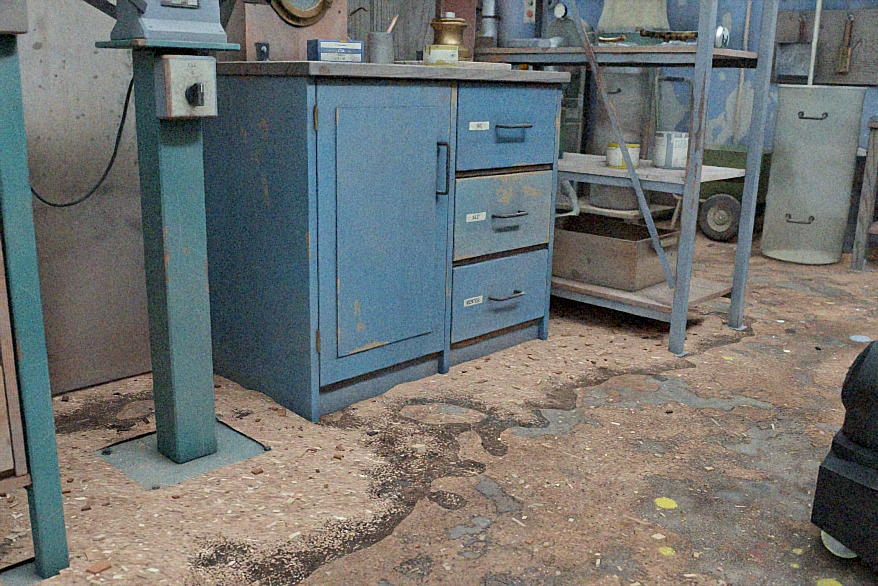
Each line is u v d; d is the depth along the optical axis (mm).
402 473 1643
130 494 1492
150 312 1599
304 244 1777
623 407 2008
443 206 2041
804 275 3506
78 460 1637
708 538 1426
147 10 1382
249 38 1872
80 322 1961
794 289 3251
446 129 1996
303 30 1973
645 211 2395
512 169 2226
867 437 1346
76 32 1823
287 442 1729
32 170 1813
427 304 2062
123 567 1269
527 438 1820
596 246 2619
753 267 3640
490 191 2159
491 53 2709
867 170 3545
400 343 2025
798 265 3707
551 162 2325
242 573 1288
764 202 4456
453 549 1377
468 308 2186
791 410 2010
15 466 1179
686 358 2384
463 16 2646
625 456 1741
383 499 1531
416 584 1278
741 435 1858
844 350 2490
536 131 2250
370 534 1417
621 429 1878
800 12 4245
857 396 1352
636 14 4450
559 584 1285
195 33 1431
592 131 5288
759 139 2524
